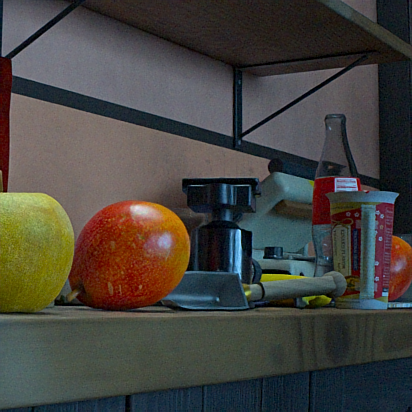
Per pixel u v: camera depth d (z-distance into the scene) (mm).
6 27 1291
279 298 728
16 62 1304
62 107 1375
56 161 1360
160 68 1572
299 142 1961
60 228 504
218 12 1412
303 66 1725
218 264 746
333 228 919
